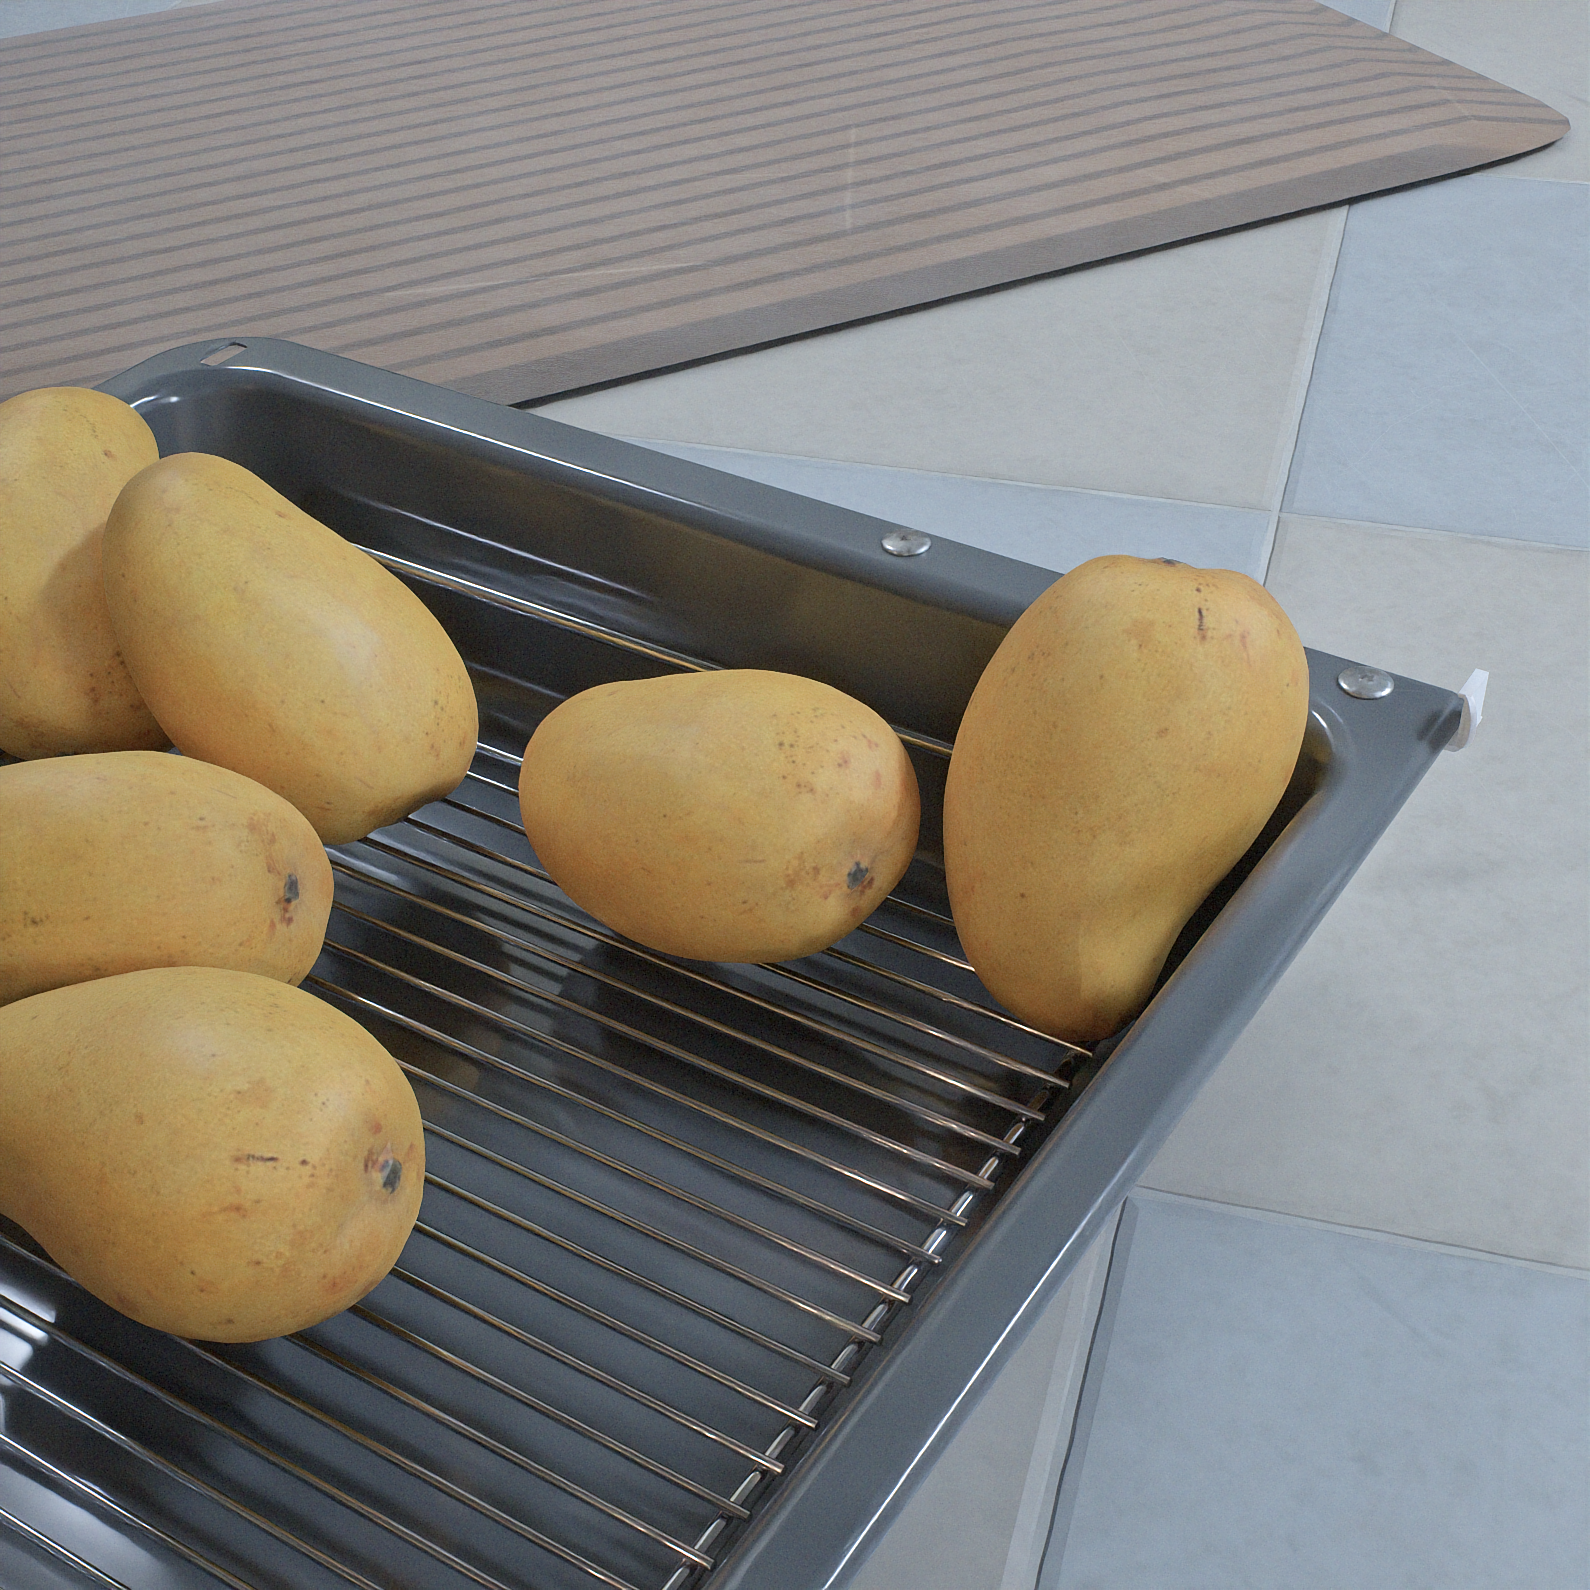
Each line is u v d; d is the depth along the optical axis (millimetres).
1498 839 599
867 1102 525
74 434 592
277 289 876
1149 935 494
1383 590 699
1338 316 854
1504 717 643
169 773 490
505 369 818
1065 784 483
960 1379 368
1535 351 827
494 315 854
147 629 537
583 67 1068
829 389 815
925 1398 365
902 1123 519
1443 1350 465
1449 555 714
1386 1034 540
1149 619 482
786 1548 344
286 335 844
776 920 499
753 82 1047
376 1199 430
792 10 1127
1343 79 1033
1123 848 483
